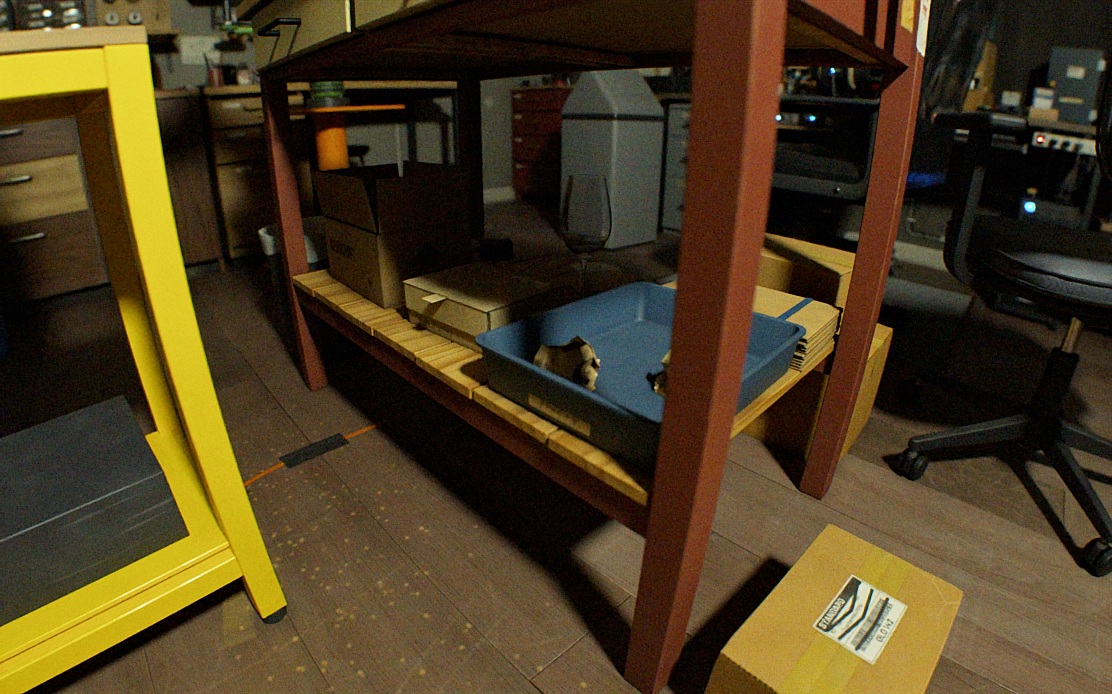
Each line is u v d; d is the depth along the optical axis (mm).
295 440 1027
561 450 540
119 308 686
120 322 1640
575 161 2456
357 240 917
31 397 1138
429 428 1080
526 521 830
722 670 463
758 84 300
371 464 963
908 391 1132
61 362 1336
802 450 964
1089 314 602
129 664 537
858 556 559
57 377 1247
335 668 574
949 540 736
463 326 734
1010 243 702
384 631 630
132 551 517
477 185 1368
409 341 775
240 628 612
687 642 614
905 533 762
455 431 1071
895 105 611
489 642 622
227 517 544
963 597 630
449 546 777
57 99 546
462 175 909
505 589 702
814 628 474
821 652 447
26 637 406
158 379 748
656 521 460
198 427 498
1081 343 1468
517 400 604
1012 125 616
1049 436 788
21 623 419
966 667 530
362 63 975
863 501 843
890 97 613
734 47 295
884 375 1283
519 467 962
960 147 2095
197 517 603
